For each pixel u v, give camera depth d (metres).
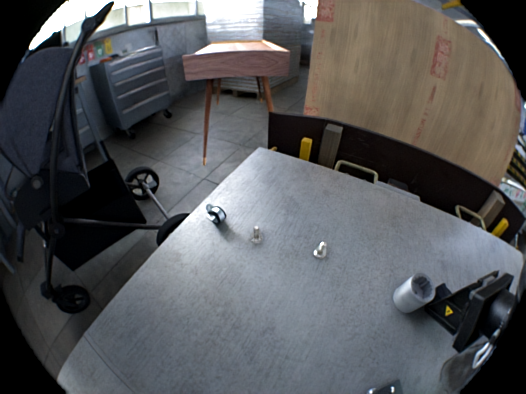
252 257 0.301
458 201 0.470
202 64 0.991
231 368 0.191
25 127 0.285
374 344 0.204
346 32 0.524
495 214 0.368
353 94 0.640
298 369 0.190
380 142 0.513
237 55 0.982
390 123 0.630
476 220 0.438
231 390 0.171
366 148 0.546
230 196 0.393
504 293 0.093
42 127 0.335
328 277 0.277
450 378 0.128
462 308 0.146
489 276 0.130
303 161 0.479
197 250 0.307
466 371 0.118
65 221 0.513
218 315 0.238
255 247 0.314
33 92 0.260
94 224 0.610
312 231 0.336
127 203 0.728
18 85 0.189
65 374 0.119
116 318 0.217
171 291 0.257
